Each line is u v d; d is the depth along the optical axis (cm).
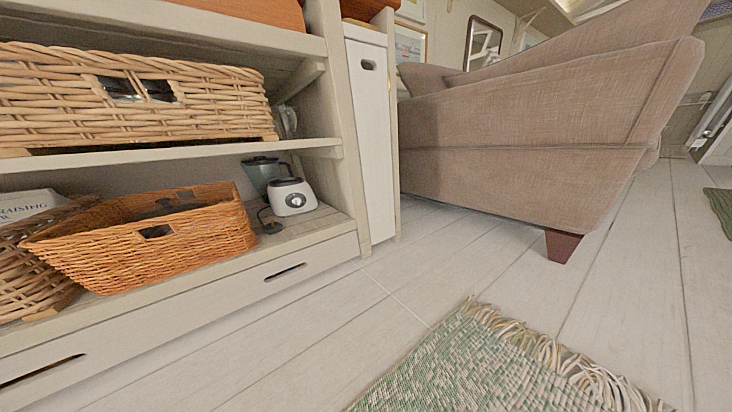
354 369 37.3
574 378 33.1
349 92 46.8
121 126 29.9
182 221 37.4
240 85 37.7
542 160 54.1
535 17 159.8
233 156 83.5
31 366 32.0
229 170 84.4
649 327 40.9
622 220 85.0
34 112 25.2
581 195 51.3
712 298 46.3
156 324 40.3
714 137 167.6
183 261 40.1
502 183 65.5
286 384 35.7
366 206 63.3
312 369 37.8
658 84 34.6
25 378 36.1
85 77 26.3
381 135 57.0
